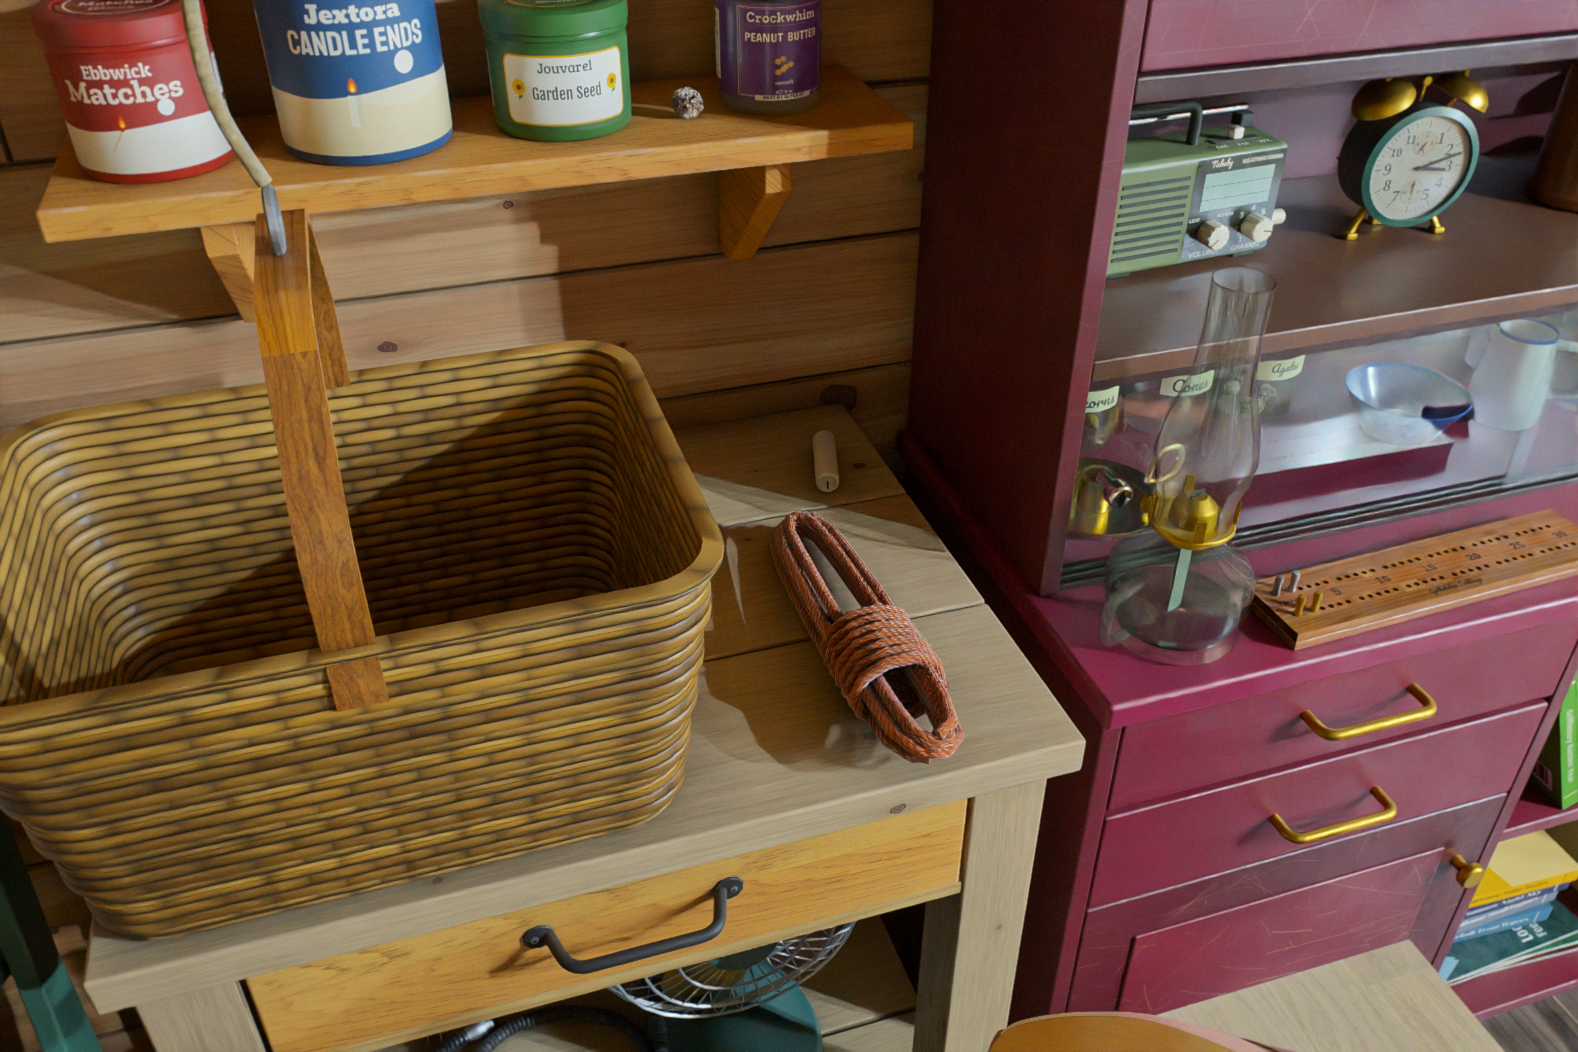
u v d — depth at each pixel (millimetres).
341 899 786
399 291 1088
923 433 1286
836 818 861
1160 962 1247
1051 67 924
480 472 947
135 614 909
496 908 807
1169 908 1205
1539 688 1197
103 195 841
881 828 920
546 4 896
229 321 1059
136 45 812
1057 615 1076
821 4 962
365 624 650
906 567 1064
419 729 706
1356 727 1083
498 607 999
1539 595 1100
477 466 944
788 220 1164
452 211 1065
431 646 672
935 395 1239
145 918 736
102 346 1038
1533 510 1206
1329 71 900
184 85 841
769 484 1166
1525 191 1272
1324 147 1291
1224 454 1286
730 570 1060
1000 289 1065
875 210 1186
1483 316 1078
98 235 836
